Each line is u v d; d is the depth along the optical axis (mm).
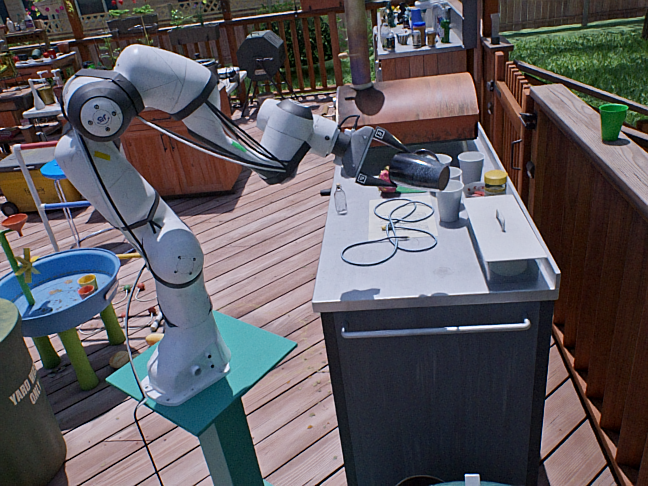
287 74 6987
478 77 3784
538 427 1600
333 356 1534
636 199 1472
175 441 2252
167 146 4254
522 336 1449
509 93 3086
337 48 6770
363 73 2188
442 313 1434
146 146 4277
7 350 1893
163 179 4403
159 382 1257
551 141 2363
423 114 2077
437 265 1522
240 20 6680
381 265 1559
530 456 1661
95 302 2443
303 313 2923
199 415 1206
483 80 3823
